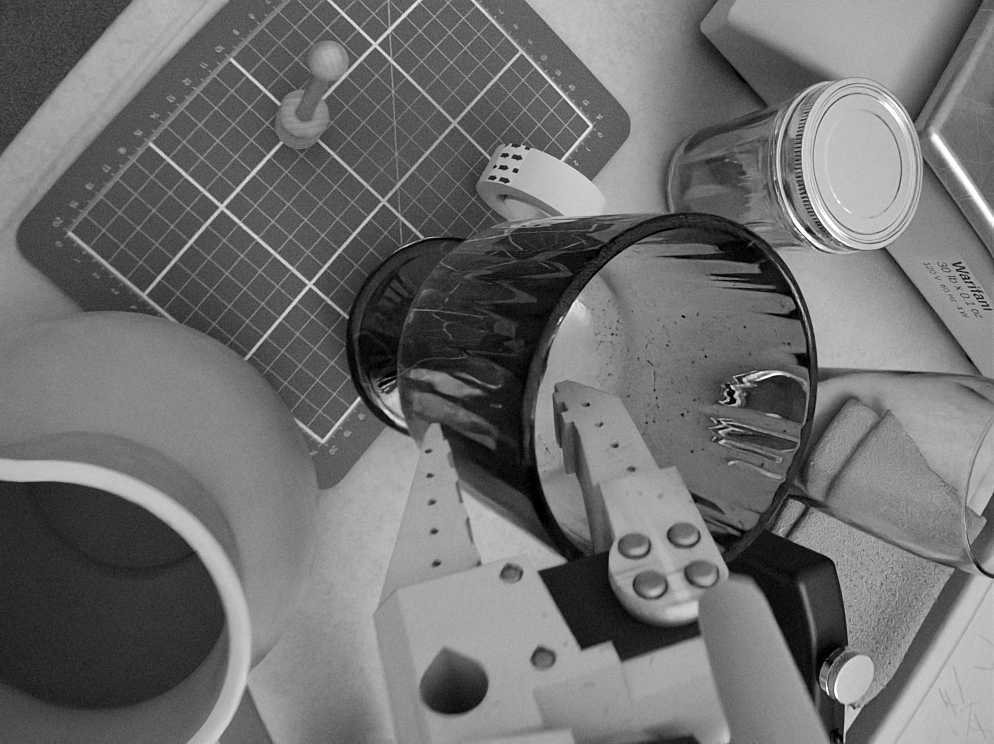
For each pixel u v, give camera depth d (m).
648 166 0.391
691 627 0.138
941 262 0.403
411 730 0.125
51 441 0.182
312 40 0.326
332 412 0.346
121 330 0.227
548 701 0.127
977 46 0.324
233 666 0.178
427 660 0.133
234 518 0.213
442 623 0.140
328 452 0.347
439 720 0.123
